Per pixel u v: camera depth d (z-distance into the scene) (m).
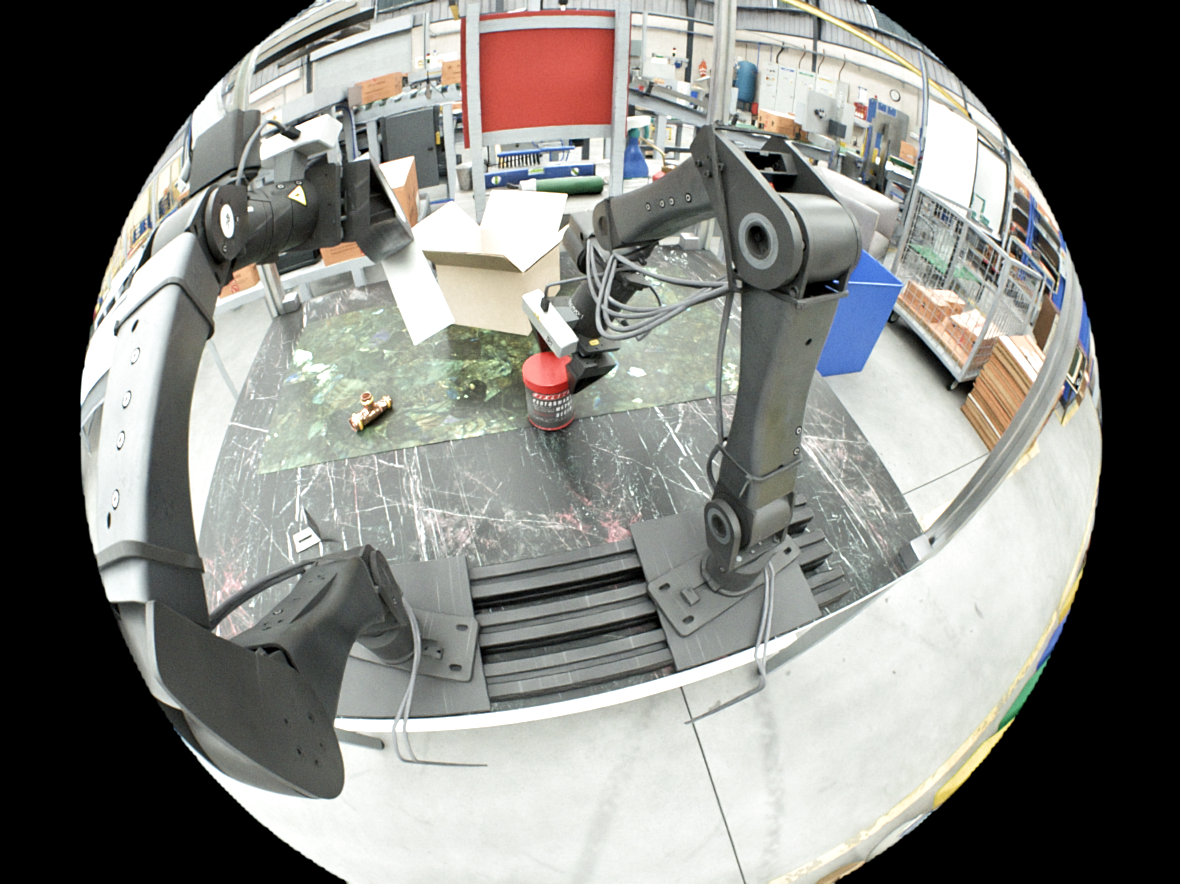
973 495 0.443
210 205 0.135
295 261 1.113
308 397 0.753
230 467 0.634
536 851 0.762
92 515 1.104
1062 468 1.615
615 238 0.453
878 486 0.644
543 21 0.709
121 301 1.932
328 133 0.238
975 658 1.013
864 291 1.629
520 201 0.894
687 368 0.816
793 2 2.153
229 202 0.158
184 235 0.120
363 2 5.994
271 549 0.540
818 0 5.054
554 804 0.877
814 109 2.468
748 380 0.333
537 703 0.441
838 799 0.794
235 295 1.076
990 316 1.503
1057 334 0.241
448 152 2.335
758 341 0.307
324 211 0.280
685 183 0.311
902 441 1.753
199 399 1.854
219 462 0.639
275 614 0.204
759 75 9.422
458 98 2.150
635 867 0.724
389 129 2.072
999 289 1.380
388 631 0.383
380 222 0.347
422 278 0.469
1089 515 1.252
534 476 0.653
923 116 2.319
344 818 0.721
